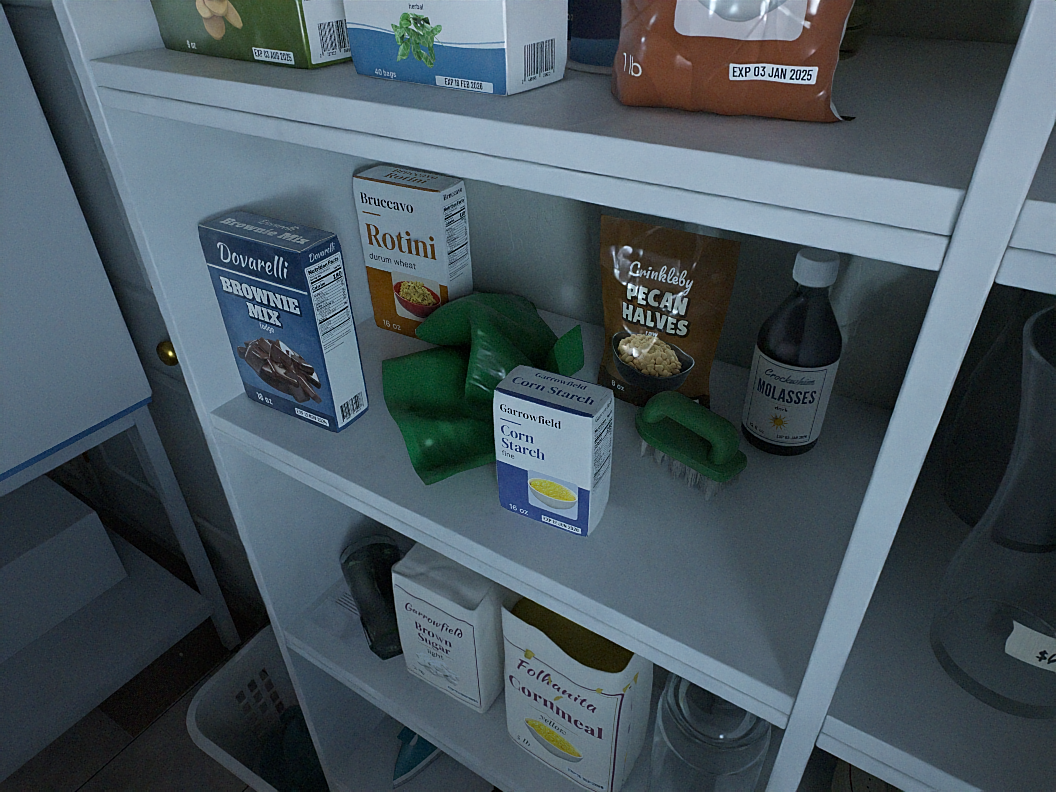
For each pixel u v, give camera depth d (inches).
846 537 22.96
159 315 60.51
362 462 26.53
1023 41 9.44
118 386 56.32
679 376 27.33
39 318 49.97
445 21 16.38
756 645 19.72
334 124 17.36
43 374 51.35
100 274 52.50
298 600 37.75
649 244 25.93
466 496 24.90
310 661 37.23
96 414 55.54
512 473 23.12
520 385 21.79
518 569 22.44
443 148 15.85
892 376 28.07
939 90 16.21
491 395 28.11
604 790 29.43
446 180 30.09
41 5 47.75
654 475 25.61
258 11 19.62
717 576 21.75
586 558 22.45
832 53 13.21
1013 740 17.37
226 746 63.43
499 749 31.88
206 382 28.81
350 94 17.07
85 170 55.50
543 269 35.10
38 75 52.46
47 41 49.60
